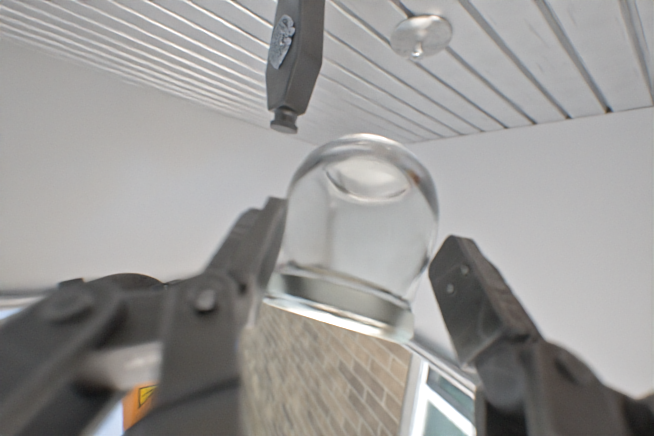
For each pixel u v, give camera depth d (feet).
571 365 0.169
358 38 1.207
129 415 0.536
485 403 0.206
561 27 1.049
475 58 1.230
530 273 1.793
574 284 1.620
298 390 5.090
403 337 0.267
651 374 1.378
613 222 1.516
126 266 2.563
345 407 3.862
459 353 0.239
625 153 1.507
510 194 1.927
